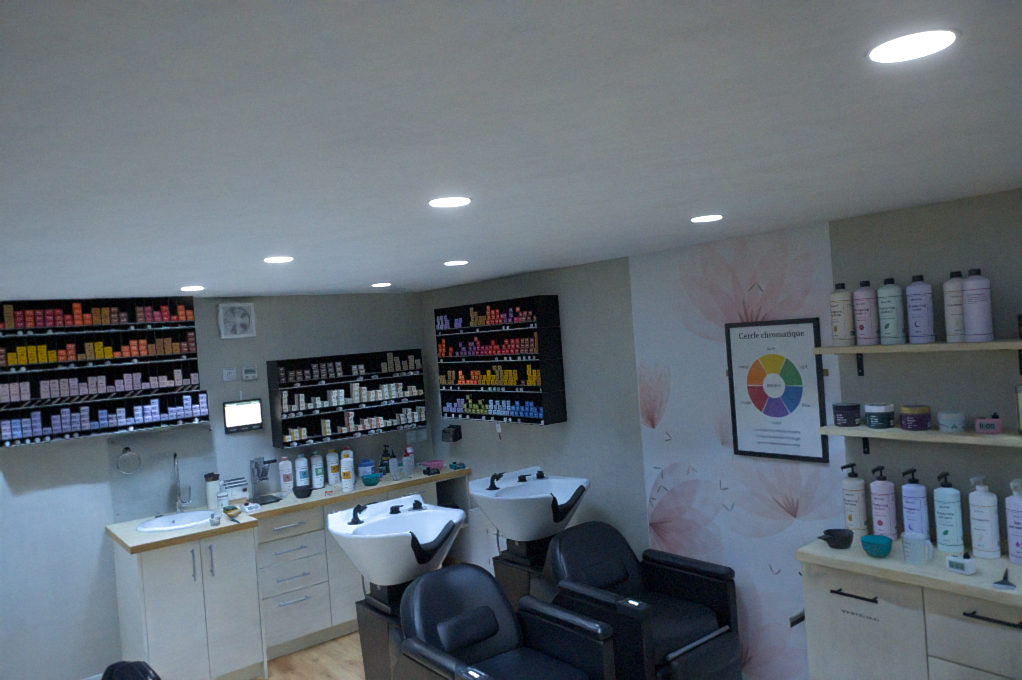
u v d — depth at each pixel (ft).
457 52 3.118
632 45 3.185
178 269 9.984
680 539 12.377
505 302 14.878
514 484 13.688
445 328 16.497
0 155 4.112
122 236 7.045
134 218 6.205
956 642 7.873
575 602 10.993
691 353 11.958
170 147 4.202
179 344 14.244
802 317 10.409
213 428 15.108
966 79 4.035
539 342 14.029
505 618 10.515
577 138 4.672
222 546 13.105
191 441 14.833
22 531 13.019
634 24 2.964
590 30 2.991
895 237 9.355
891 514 9.259
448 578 10.505
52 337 13.251
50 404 12.919
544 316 14.134
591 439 13.903
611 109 4.102
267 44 2.893
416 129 4.208
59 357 12.958
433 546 10.898
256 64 3.086
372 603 11.353
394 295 17.858
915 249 9.176
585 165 5.464
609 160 5.358
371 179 5.400
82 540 13.584
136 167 4.580
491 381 15.269
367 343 17.356
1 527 12.833
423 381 17.554
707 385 11.752
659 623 10.784
